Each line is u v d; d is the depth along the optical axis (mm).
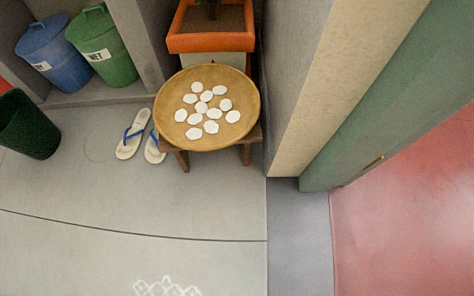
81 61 836
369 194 746
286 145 544
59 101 891
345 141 422
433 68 196
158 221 713
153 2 609
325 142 523
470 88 232
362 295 592
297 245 678
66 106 915
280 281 629
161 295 605
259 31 908
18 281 577
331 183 657
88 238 675
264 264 654
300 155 602
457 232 657
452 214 691
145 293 605
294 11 358
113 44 683
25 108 616
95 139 851
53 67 726
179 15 680
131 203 738
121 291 603
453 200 717
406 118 300
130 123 882
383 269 625
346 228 696
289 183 771
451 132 868
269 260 659
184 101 646
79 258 641
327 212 723
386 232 681
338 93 348
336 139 466
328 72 304
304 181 704
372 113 320
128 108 917
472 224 665
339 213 720
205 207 736
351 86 328
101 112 912
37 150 730
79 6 737
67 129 876
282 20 467
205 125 609
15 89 639
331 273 632
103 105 929
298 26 342
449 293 559
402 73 239
